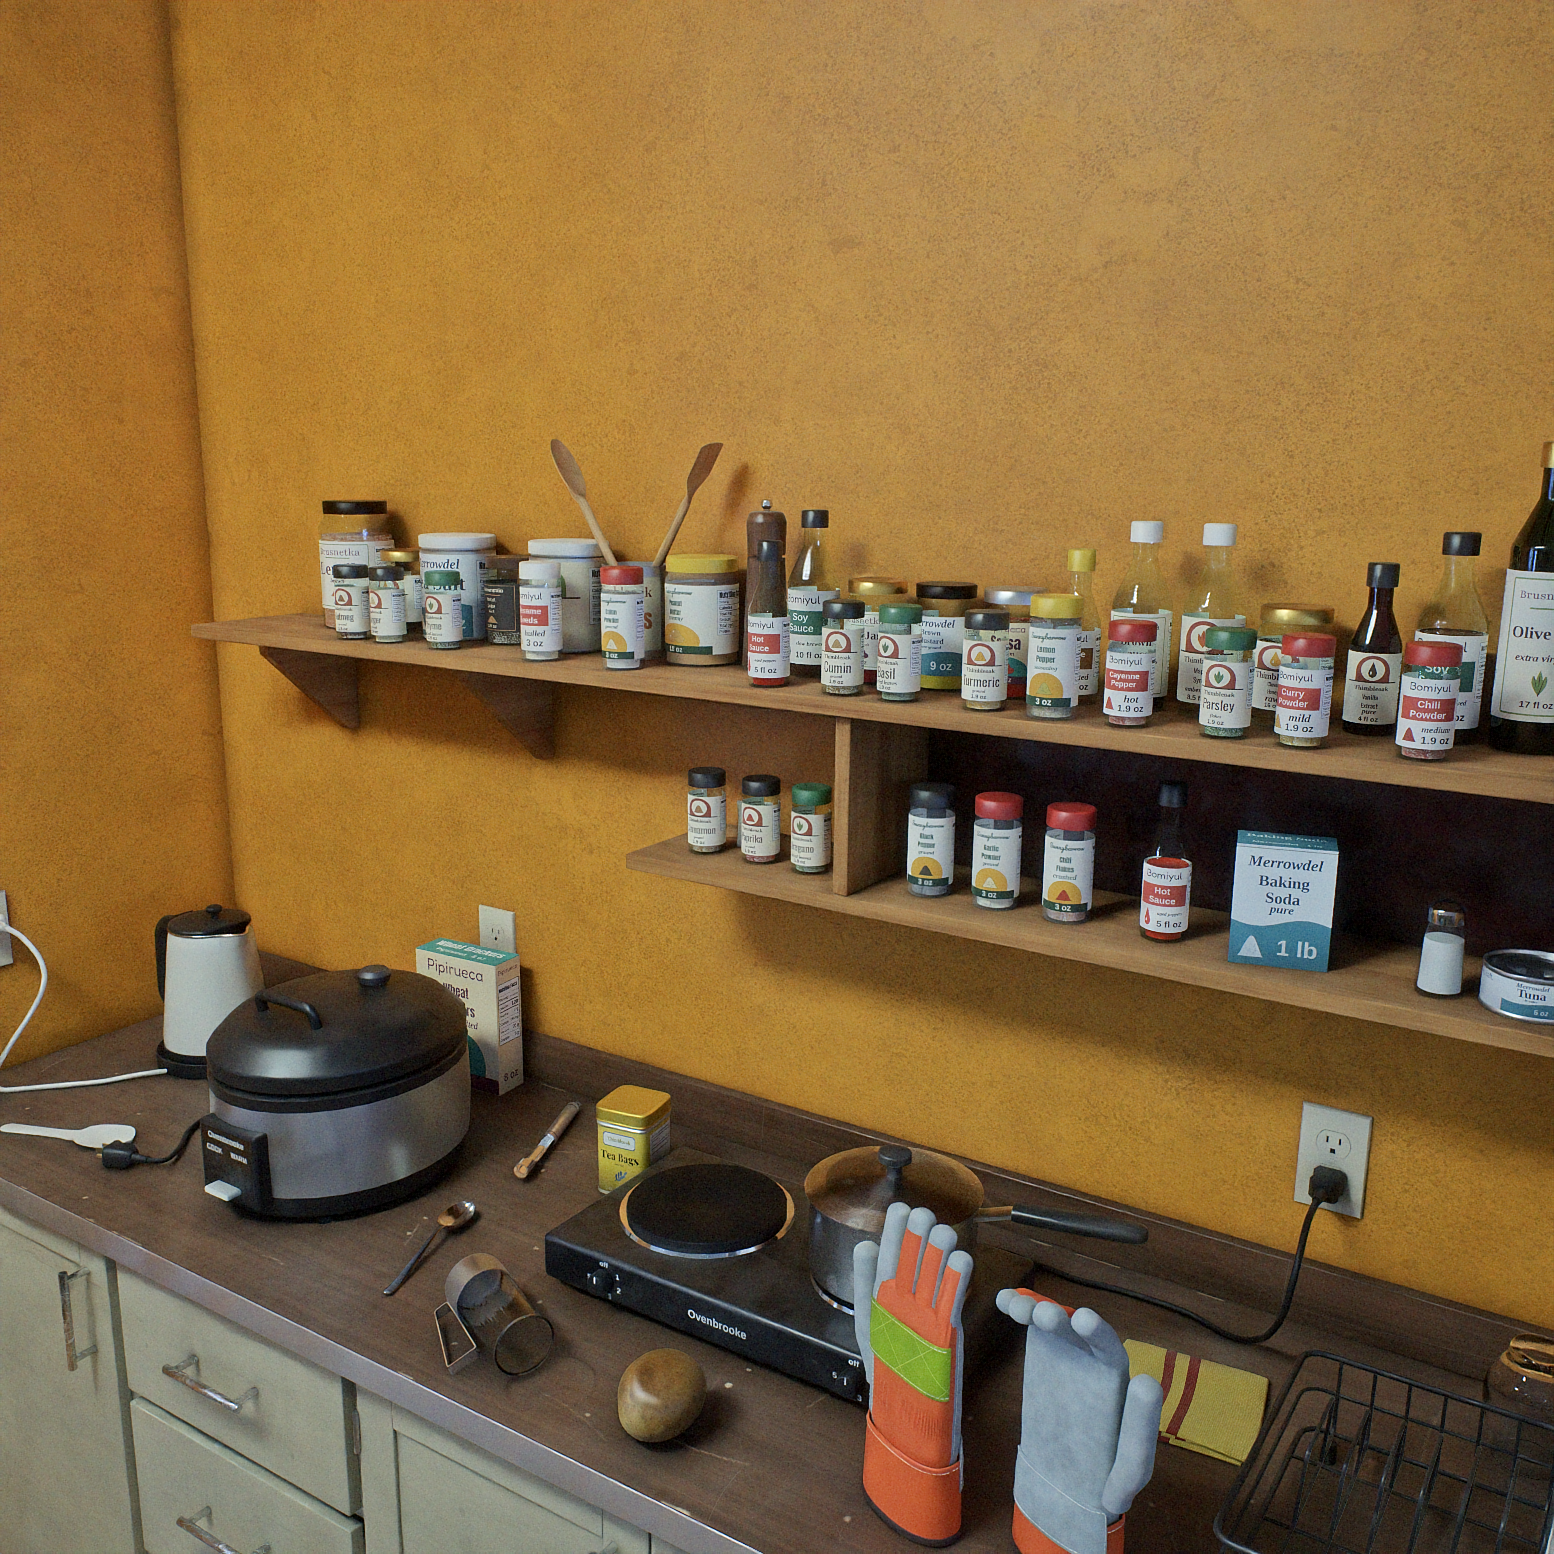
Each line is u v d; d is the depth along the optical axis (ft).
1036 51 4.954
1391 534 4.614
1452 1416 4.695
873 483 5.587
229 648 7.909
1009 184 5.088
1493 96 4.252
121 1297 5.910
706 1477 4.385
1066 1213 4.788
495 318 6.470
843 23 5.319
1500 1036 4.113
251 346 7.380
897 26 5.208
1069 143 4.948
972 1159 5.887
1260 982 4.464
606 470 6.282
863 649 5.133
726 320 5.817
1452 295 4.402
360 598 6.448
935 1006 5.854
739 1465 4.438
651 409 6.095
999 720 4.752
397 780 7.361
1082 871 4.921
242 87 7.083
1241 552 4.878
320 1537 5.427
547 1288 5.362
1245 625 4.914
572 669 5.721
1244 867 4.543
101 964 7.632
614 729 6.517
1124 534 5.086
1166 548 5.014
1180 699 4.795
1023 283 5.123
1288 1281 5.183
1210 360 4.822
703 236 5.806
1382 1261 5.045
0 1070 7.242
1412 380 4.503
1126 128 4.837
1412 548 4.588
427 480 6.874
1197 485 4.918
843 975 6.073
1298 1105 5.109
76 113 6.953
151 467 7.511
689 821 5.779
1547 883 4.526
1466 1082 4.786
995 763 5.490
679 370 5.983
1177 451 4.934
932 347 5.354
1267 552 4.832
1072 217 4.988
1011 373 5.206
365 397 7.001
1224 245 4.734
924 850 5.203
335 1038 5.729
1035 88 4.978
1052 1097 5.637
